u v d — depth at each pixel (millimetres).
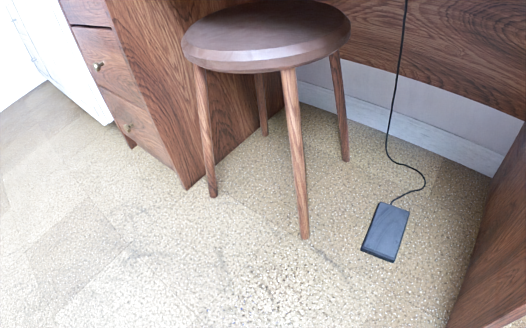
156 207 834
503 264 372
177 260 702
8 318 594
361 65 848
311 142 946
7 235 816
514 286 295
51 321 594
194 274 671
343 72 912
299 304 590
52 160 1086
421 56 648
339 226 715
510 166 562
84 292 653
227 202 816
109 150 1068
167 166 949
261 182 853
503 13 442
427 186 757
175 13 584
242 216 776
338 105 706
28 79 1741
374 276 608
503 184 570
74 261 724
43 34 913
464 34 536
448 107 730
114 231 787
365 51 751
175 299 628
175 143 753
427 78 674
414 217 696
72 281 678
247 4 616
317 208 763
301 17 502
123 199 873
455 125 747
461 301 487
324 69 956
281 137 982
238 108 898
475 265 520
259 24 497
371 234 656
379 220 668
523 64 472
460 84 618
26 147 1207
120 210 842
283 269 655
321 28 451
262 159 919
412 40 637
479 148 722
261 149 952
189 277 666
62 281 679
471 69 574
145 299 633
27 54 1663
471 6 484
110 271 694
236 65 426
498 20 460
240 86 863
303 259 666
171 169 938
